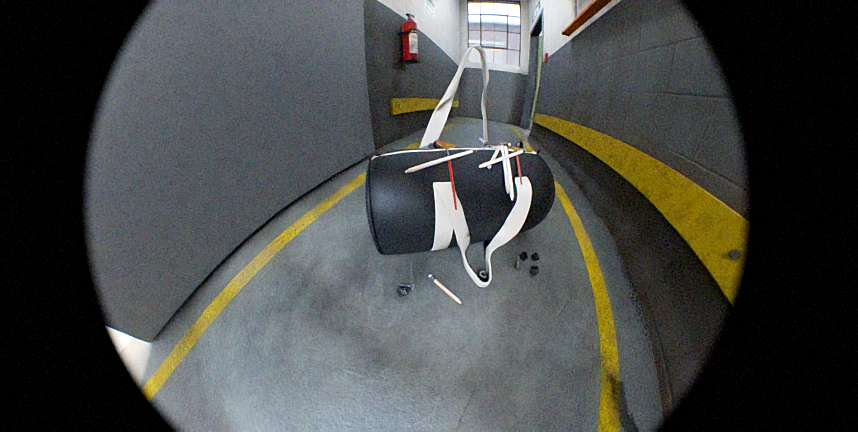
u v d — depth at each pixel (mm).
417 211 264
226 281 231
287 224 469
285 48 282
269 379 93
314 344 189
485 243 406
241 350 110
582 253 320
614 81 243
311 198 606
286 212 526
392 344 213
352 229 460
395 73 1004
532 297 260
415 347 209
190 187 157
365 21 540
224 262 280
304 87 442
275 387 85
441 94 2035
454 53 2085
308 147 572
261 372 96
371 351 198
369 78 805
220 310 155
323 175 693
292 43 291
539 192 295
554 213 489
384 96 999
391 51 857
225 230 290
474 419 84
